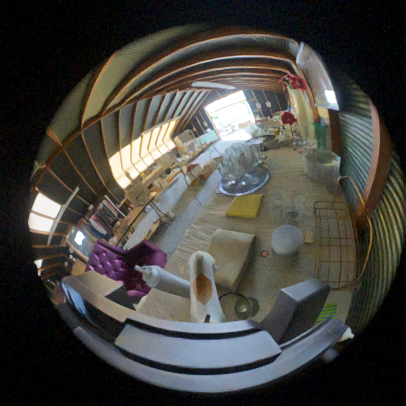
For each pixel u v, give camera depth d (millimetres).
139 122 2892
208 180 3193
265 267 355
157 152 5858
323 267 244
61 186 1081
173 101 3132
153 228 2512
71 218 2081
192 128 7127
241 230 513
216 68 921
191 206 2625
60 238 1453
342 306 112
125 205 4769
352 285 124
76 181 1733
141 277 1129
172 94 2766
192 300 123
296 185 538
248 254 403
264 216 507
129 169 4711
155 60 314
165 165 3931
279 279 302
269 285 305
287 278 291
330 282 197
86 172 2057
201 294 124
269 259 369
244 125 7929
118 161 3656
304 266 287
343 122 274
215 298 128
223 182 865
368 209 194
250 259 401
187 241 607
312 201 428
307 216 399
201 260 154
